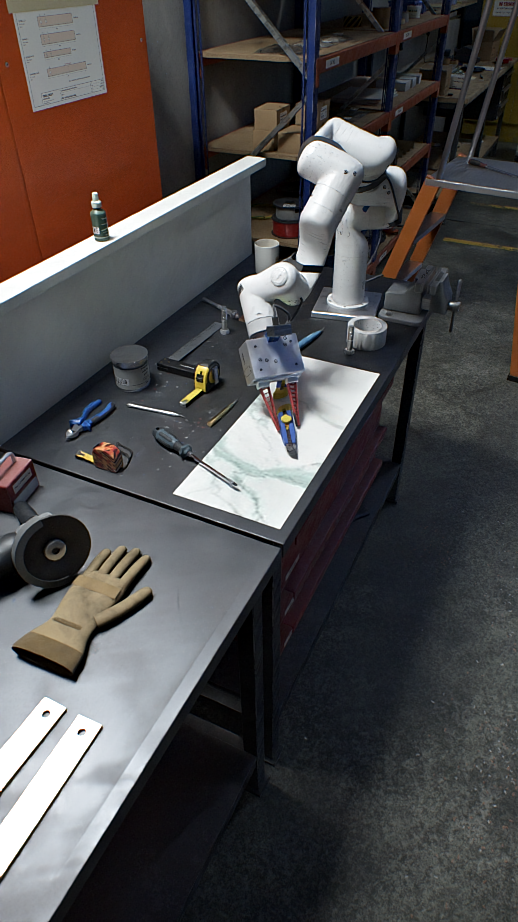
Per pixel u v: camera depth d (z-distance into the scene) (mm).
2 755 857
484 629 2090
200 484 1295
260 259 2089
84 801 816
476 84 5028
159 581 1099
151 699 926
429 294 1767
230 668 1758
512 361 3227
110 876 1365
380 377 1615
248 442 1404
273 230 3218
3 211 1549
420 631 2086
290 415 1455
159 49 2604
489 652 2022
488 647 2037
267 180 3800
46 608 1056
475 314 3879
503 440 2889
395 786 1702
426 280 1776
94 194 1414
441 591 2215
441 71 4437
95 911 1316
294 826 1626
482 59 6048
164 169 2851
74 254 1412
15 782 835
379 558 2337
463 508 2541
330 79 4241
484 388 3230
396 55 3464
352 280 1826
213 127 3120
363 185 1574
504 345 3576
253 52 2759
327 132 1402
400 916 1473
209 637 1009
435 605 2168
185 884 1353
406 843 1593
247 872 1546
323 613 1901
